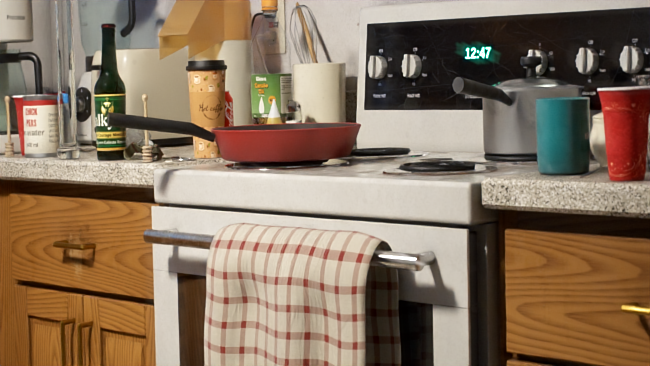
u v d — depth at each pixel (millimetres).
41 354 3028
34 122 3020
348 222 2304
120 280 2815
